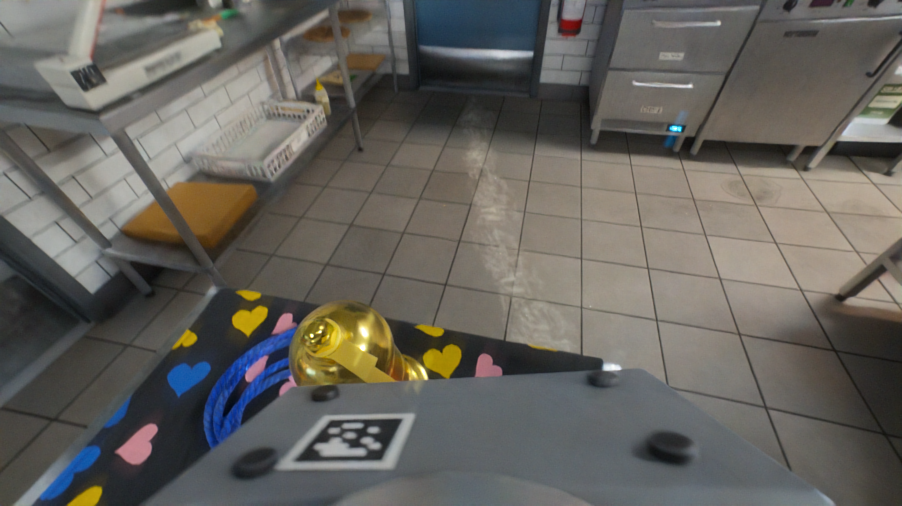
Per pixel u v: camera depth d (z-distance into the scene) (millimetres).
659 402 71
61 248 1511
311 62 2876
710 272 1776
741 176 2288
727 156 2439
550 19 2729
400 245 1970
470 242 1972
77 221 1462
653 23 1929
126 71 1103
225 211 1614
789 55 1938
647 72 2114
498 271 1824
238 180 1892
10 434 1375
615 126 2403
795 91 2031
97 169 1587
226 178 1908
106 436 445
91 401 1441
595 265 1830
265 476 57
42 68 989
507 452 58
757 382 1407
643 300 1676
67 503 402
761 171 2312
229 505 51
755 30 1900
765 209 2070
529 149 2581
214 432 427
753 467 51
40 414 1417
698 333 1553
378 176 2415
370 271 1853
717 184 2240
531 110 2982
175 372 497
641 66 2101
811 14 1829
